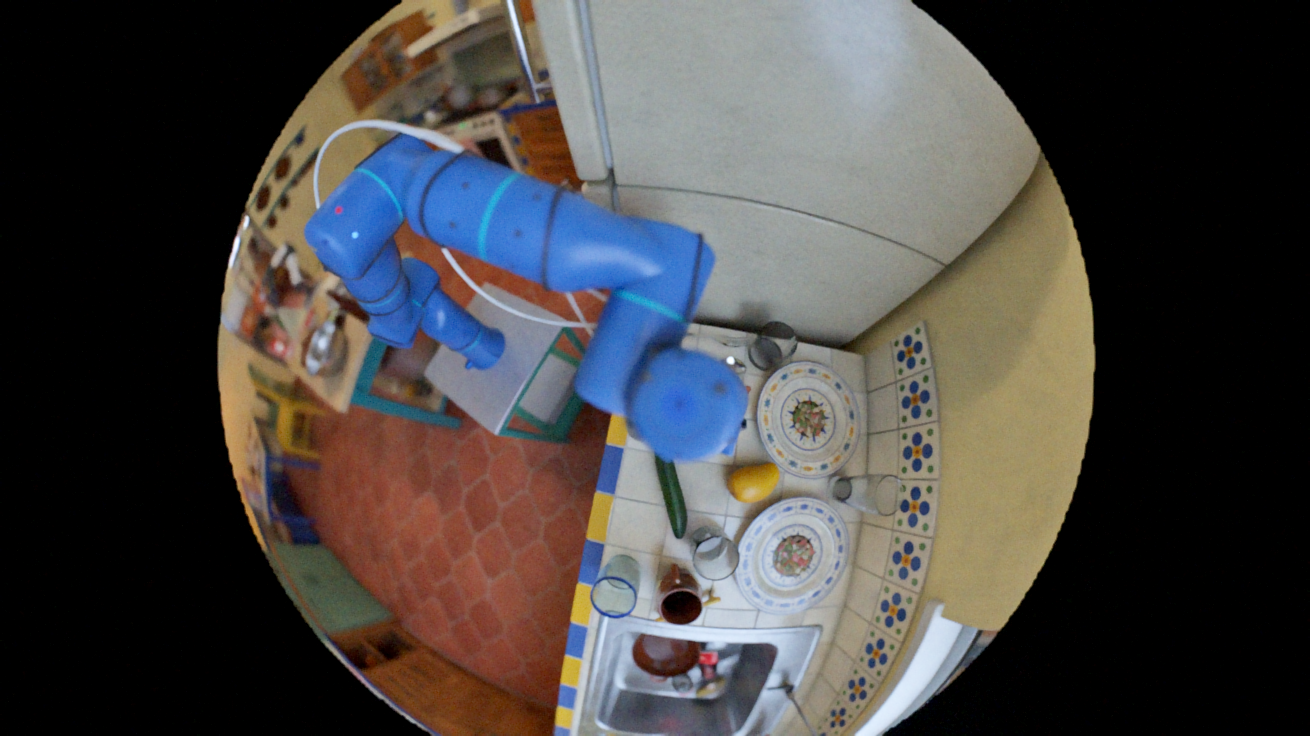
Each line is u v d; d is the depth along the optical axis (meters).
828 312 0.550
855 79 0.147
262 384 0.785
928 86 0.104
